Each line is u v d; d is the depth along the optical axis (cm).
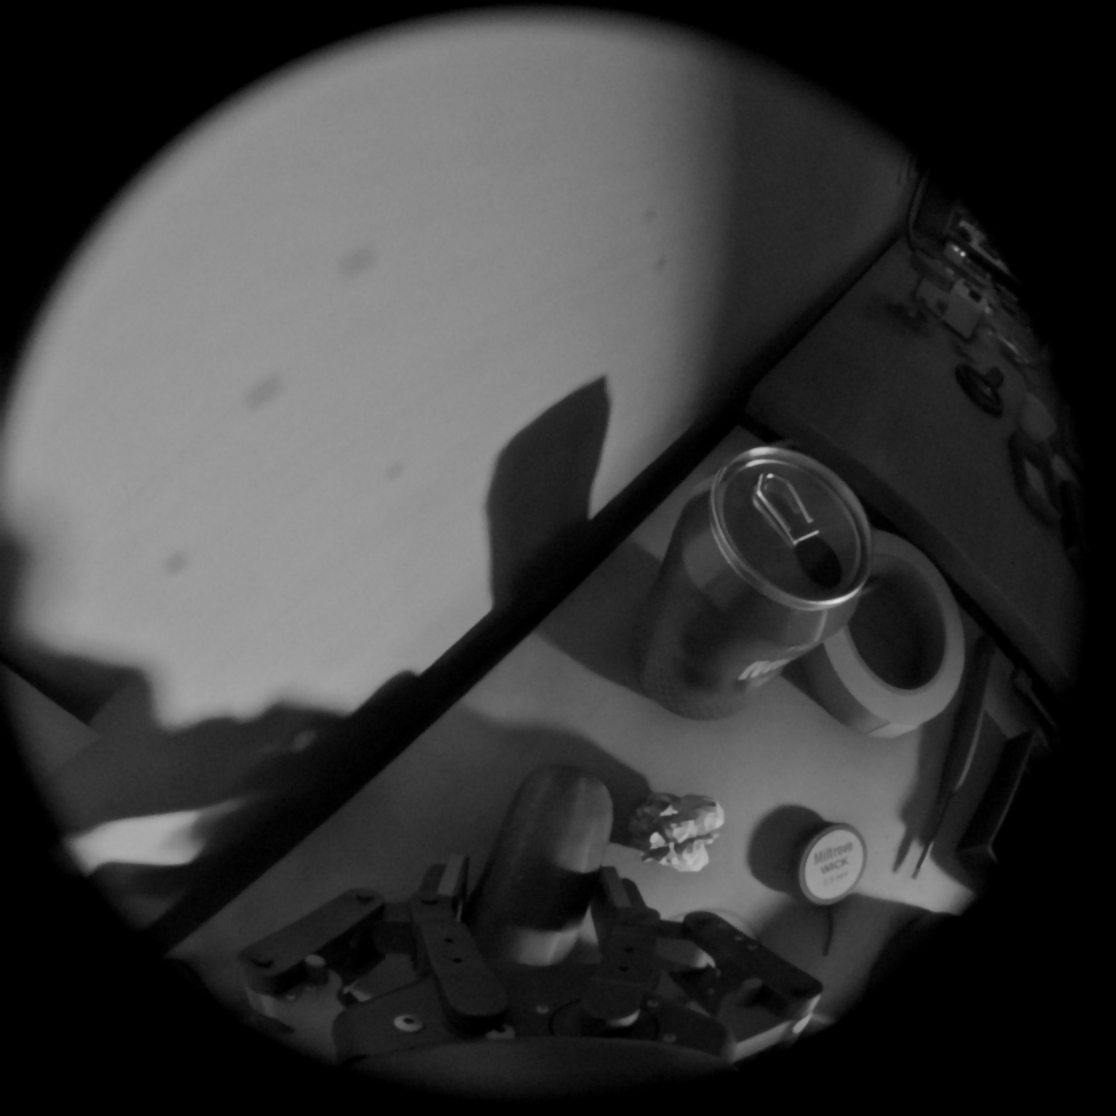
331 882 16.8
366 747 23.5
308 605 13.4
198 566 9.3
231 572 10.2
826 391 30.3
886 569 23.5
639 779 19.8
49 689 6.6
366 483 12.3
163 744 10.9
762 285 25.2
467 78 5.9
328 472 11.0
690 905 16.6
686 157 12.0
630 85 8.2
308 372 8.8
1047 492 26.9
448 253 9.3
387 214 7.5
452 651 24.3
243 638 11.8
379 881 17.1
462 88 6.1
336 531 12.5
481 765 20.0
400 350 10.3
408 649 20.3
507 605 26.2
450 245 9.2
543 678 22.1
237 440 8.4
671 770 19.9
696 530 13.8
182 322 5.9
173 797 12.4
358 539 13.5
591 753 20.4
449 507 16.1
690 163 12.4
